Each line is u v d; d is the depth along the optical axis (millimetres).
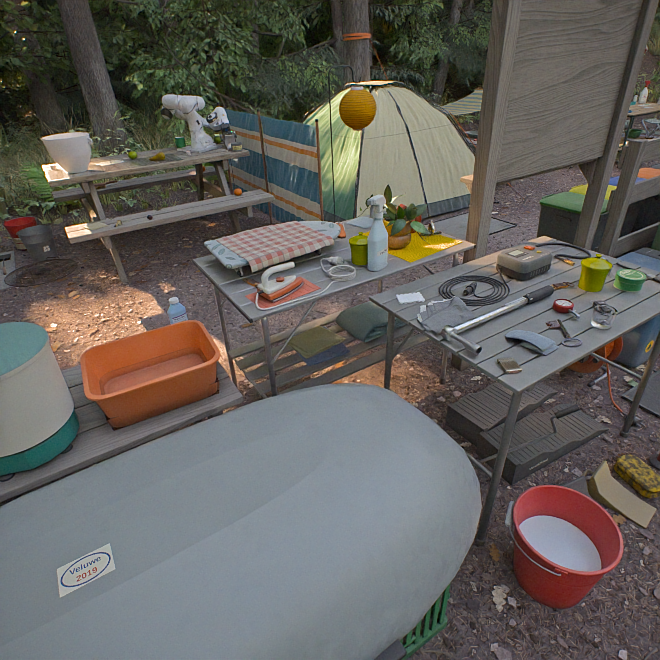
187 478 973
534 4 1597
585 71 1891
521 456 1692
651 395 2063
